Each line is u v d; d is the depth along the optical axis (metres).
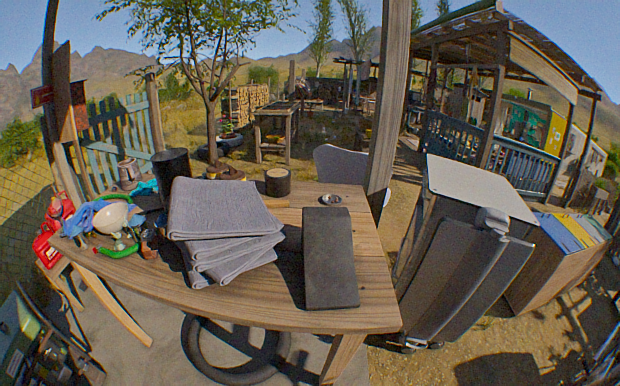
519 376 0.505
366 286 0.399
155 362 0.683
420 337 0.697
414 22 10.315
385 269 0.439
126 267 0.368
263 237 0.420
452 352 0.807
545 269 0.718
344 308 0.349
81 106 0.782
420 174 3.014
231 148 3.648
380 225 1.874
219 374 0.684
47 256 0.575
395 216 2.007
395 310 0.346
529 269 0.859
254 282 0.397
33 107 0.466
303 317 0.336
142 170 2.094
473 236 0.472
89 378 0.385
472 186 0.625
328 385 0.680
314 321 0.330
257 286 0.389
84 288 0.875
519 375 0.511
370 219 0.606
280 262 0.450
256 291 0.378
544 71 1.342
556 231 0.761
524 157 2.067
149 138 2.175
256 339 0.935
